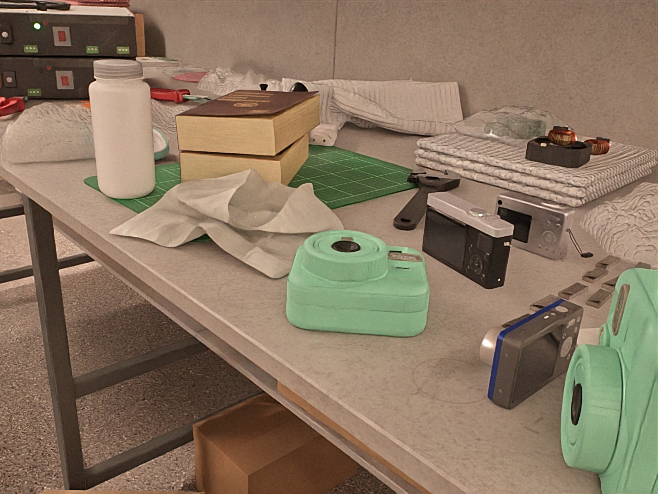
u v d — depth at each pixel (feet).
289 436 5.301
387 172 3.329
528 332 1.459
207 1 6.593
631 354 1.151
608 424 1.133
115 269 6.408
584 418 1.145
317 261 1.738
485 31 4.286
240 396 6.919
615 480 1.163
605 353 1.207
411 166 3.499
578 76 3.885
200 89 5.539
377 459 4.001
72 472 4.893
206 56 6.837
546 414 1.487
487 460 1.330
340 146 3.848
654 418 1.085
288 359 1.648
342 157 3.571
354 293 1.730
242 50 6.339
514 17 4.108
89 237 2.459
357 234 1.898
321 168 3.336
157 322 8.302
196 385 7.065
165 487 5.635
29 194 2.898
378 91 4.427
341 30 5.272
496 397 1.497
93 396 6.789
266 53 6.069
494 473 1.295
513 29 4.132
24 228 11.062
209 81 5.490
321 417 4.326
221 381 7.158
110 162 2.639
